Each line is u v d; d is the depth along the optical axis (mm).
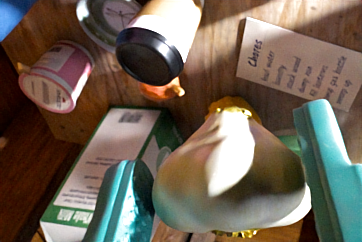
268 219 140
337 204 110
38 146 903
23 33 642
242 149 139
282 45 534
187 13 471
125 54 450
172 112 685
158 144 656
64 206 596
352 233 101
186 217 140
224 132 147
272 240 1783
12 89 936
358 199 109
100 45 581
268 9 505
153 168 645
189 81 625
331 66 538
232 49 562
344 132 618
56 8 589
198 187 134
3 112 923
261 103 619
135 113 683
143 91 586
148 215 149
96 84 683
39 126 934
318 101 148
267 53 549
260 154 141
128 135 655
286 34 521
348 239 100
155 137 649
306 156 128
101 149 648
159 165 659
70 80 595
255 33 532
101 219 133
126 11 549
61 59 600
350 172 117
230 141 141
